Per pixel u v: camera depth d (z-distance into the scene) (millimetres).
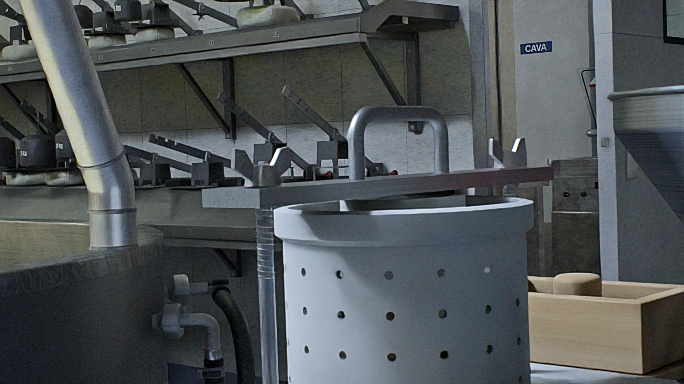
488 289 524
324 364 531
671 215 2557
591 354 705
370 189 525
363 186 521
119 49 4106
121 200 1812
